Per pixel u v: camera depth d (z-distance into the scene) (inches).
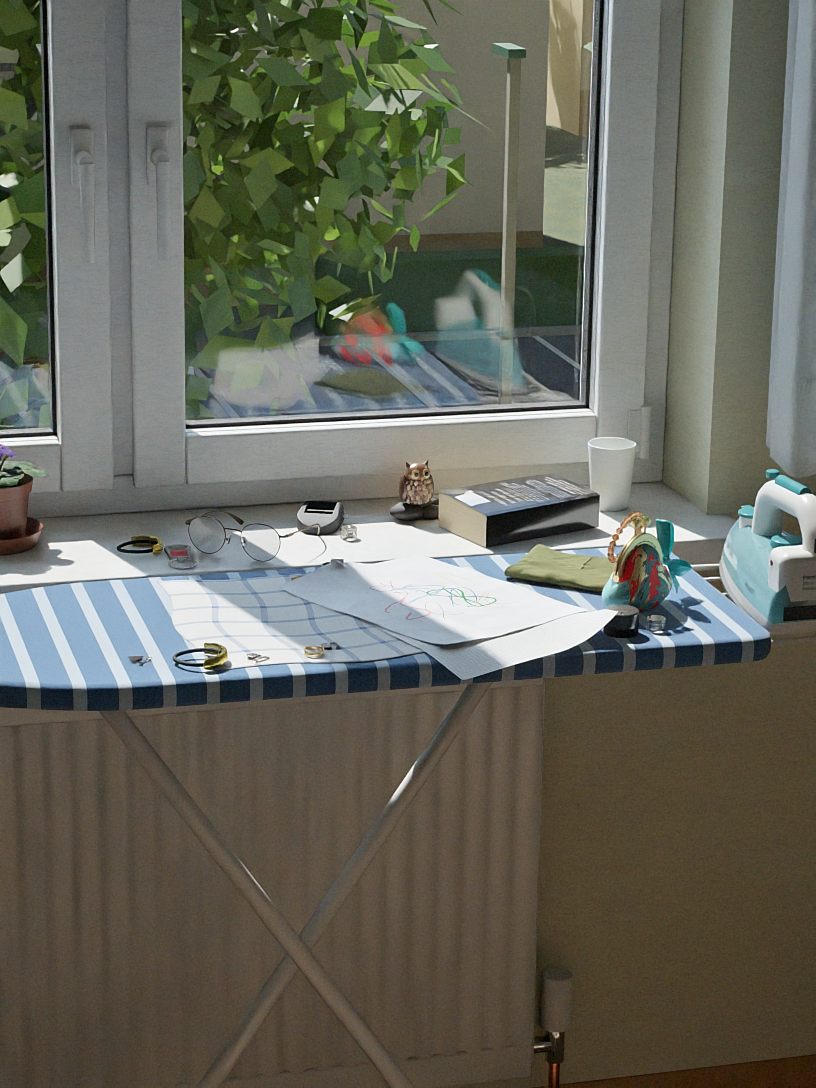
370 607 115.90
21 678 107.00
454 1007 134.78
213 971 130.74
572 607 116.46
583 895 139.42
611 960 140.99
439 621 114.24
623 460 134.34
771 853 141.66
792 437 134.96
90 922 128.23
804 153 122.32
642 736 137.63
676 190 136.30
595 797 137.94
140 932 129.06
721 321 132.12
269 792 128.72
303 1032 132.95
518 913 134.36
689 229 134.87
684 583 120.28
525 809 132.60
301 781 128.99
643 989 142.01
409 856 131.72
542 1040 138.20
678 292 136.92
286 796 129.23
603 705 136.53
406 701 129.22
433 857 132.04
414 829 131.54
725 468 134.48
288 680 108.11
